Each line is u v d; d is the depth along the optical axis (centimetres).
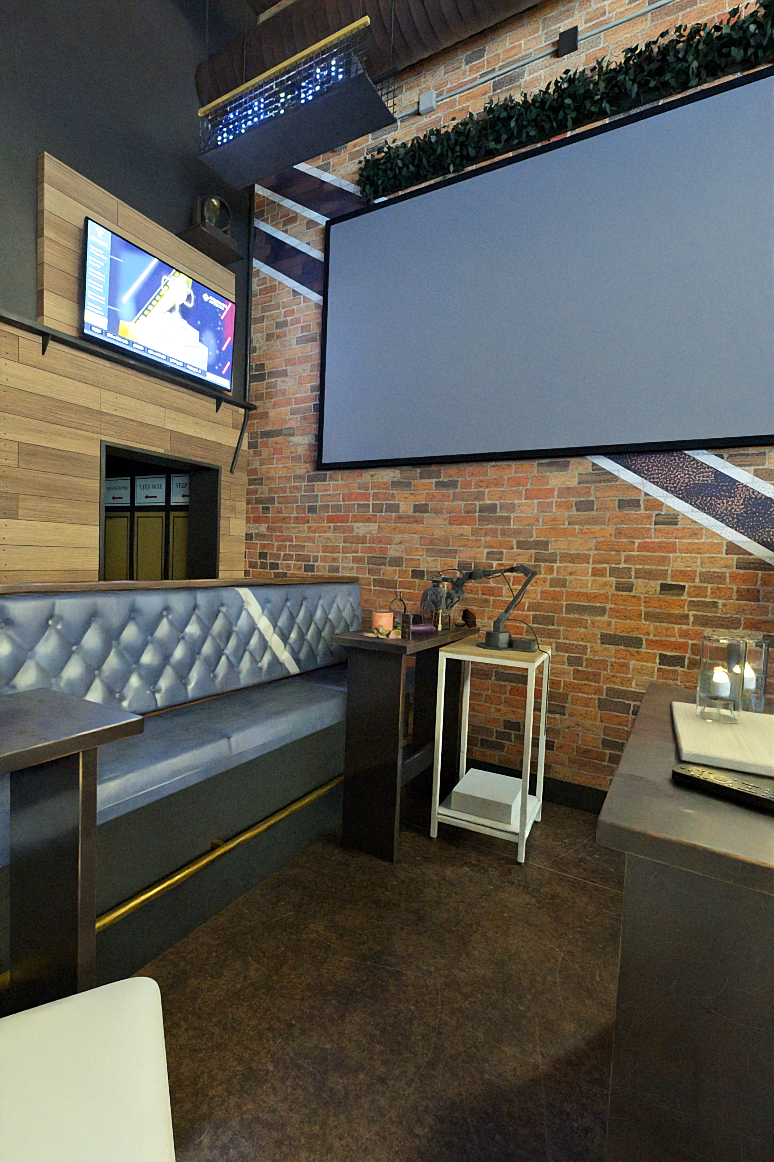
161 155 346.4
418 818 286.2
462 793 263.6
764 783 90.6
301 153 313.9
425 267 335.8
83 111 302.6
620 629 290.8
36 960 123.6
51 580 302.2
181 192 361.1
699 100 259.6
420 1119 132.8
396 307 347.0
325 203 381.3
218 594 244.8
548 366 299.4
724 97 254.5
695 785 86.9
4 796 140.2
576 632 302.5
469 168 326.7
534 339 302.9
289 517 406.4
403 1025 159.2
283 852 236.9
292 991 169.8
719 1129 70.5
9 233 274.9
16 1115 69.7
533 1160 124.7
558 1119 134.2
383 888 224.5
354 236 361.7
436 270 332.0
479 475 329.0
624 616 289.6
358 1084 140.9
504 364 312.0
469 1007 166.6
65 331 295.4
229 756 193.3
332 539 386.7
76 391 307.4
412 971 180.2
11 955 129.6
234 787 208.0
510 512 319.8
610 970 184.4
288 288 400.7
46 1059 77.5
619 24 282.7
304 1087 139.5
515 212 306.3
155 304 329.0
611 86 277.3
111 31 313.3
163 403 357.4
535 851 258.5
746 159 250.9
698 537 271.1
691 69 256.7
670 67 263.2
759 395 250.9
